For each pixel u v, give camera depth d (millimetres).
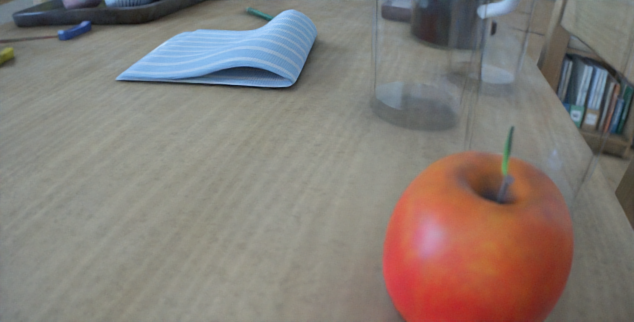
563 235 100
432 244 104
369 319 140
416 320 113
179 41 404
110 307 135
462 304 100
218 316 137
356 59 392
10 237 158
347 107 293
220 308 140
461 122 283
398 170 225
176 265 157
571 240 104
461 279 99
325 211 192
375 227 183
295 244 172
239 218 184
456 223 102
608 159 1885
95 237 165
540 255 95
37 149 226
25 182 195
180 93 305
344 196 202
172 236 171
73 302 134
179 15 556
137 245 164
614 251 168
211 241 170
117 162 218
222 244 169
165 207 187
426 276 105
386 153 240
